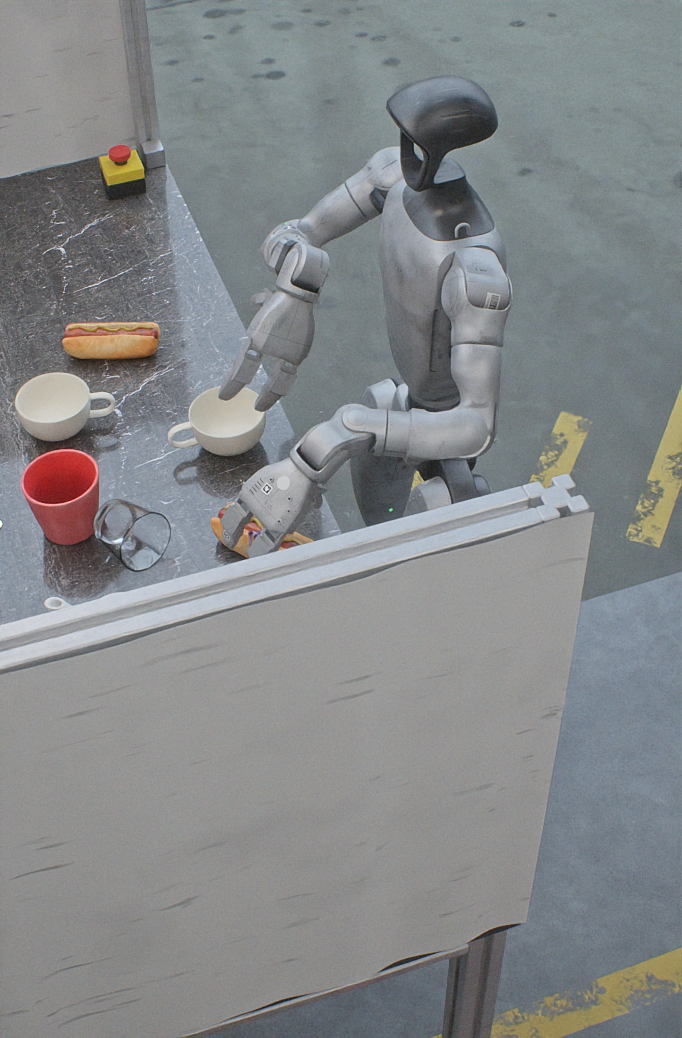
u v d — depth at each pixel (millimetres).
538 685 1269
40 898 1245
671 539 3054
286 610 1077
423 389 2099
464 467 2203
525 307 3593
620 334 3516
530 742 1334
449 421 1857
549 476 3188
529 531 1110
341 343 3511
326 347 3503
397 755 1270
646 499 3135
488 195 3929
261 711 1158
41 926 1278
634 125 4173
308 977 1520
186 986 1438
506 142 4113
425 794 1334
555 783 2649
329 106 4267
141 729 1116
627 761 2676
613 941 2423
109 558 1993
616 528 3079
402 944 1548
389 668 1172
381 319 3571
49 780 1126
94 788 1151
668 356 3457
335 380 3420
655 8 4690
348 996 2369
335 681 1155
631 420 3306
